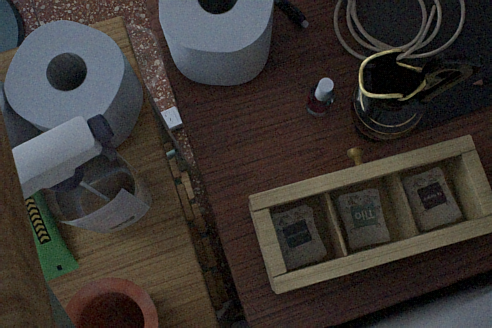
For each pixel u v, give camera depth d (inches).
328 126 23.77
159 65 58.60
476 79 24.09
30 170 14.30
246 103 23.98
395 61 17.46
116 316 22.59
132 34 59.35
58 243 22.91
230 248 22.65
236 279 22.41
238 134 23.68
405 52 24.03
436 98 23.90
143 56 58.81
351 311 22.14
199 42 20.57
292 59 24.42
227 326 34.72
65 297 22.98
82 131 14.59
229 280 53.88
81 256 23.34
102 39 21.42
